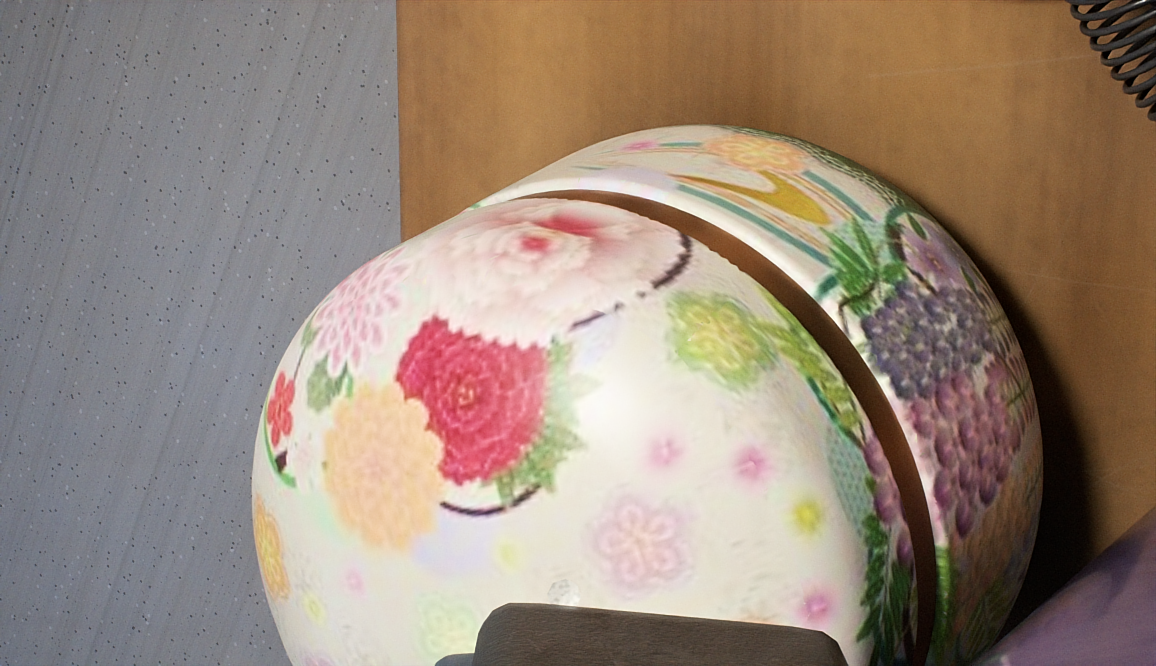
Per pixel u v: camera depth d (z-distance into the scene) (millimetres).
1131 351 377
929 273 361
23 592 1909
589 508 330
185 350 1756
